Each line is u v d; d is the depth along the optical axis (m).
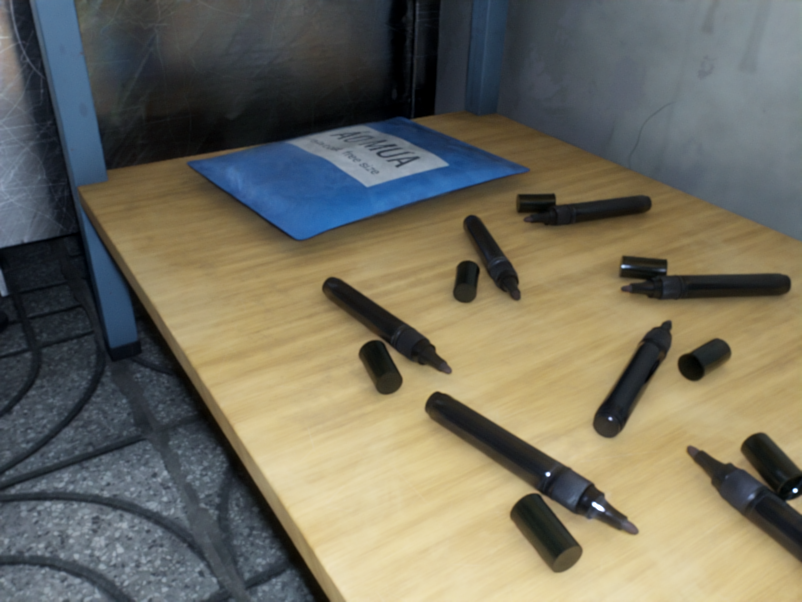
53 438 0.664
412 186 0.620
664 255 0.578
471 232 0.575
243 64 0.817
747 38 0.630
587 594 0.306
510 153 0.772
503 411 0.407
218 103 0.822
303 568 0.551
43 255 0.962
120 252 0.556
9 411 0.694
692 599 0.306
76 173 0.656
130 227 0.592
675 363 0.452
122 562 0.550
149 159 0.808
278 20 0.816
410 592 0.304
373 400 0.412
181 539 0.570
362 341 0.462
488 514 0.342
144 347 0.790
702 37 0.666
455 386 0.425
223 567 0.549
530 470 0.349
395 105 0.954
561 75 0.825
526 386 0.427
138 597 0.525
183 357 0.453
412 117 0.974
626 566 0.319
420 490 0.354
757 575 0.317
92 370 0.752
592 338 0.473
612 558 0.322
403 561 0.318
